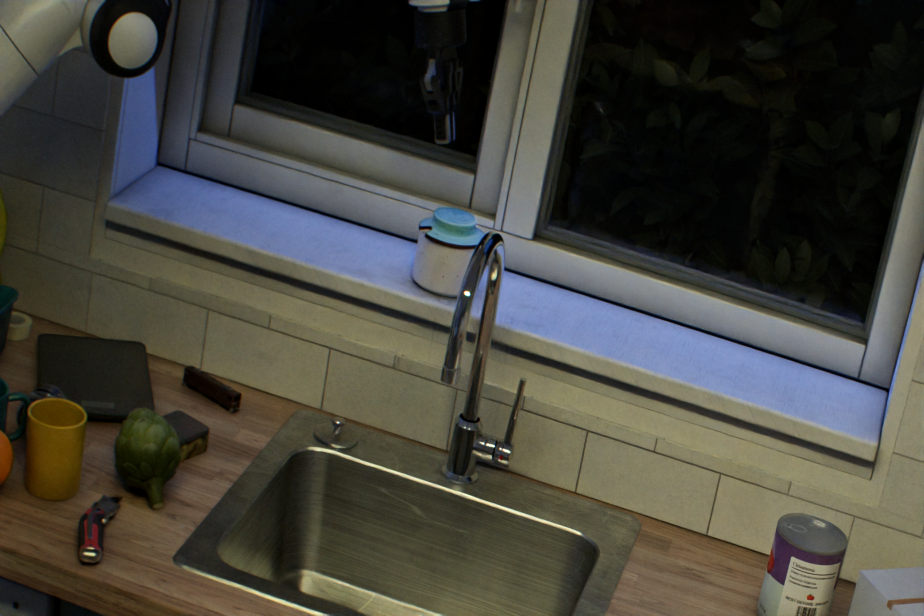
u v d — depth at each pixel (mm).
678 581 2832
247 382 3004
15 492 2567
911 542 2926
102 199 2951
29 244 2984
